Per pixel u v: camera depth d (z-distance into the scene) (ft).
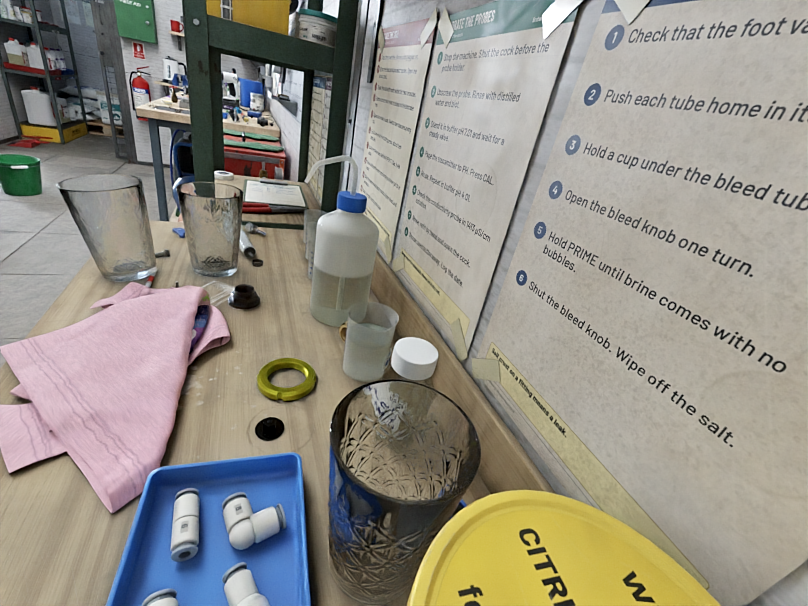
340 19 2.245
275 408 1.127
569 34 0.784
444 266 1.286
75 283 1.493
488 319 1.069
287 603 0.706
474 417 1.071
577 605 0.439
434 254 1.353
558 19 0.808
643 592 0.466
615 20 0.687
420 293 1.465
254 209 2.806
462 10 1.179
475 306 1.115
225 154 4.787
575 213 0.774
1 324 5.260
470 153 1.132
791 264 0.469
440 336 1.301
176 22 11.849
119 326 1.218
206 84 2.177
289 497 0.886
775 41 0.481
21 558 0.697
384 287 1.754
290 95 4.974
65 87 17.260
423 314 1.413
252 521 0.771
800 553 0.464
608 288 0.706
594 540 0.515
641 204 0.645
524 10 0.908
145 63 12.362
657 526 0.626
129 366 1.095
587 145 0.746
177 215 8.192
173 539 0.727
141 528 0.745
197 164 2.364
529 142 0.897
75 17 16.362
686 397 0.582
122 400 0.989
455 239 1.217
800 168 0.460
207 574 0.722
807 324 0.456
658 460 0.623
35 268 6.622
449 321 1.258
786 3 0.471
